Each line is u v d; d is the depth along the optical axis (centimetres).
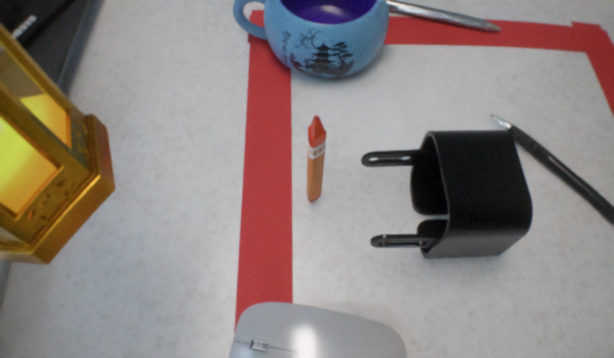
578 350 28.6
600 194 33.5
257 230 32.3
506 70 40.6
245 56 40.5
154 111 37.2
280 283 30.5
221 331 28.9
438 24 43.2
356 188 34.2
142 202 33.1
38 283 29.9
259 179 34.3
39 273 30.2
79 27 41.1
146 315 29.2
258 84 38.9
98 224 32.2
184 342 28.5
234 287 30.3
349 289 30.4
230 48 40.9
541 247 32.3
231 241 31.8
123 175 34.2
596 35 43.8
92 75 39.0
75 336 28.3
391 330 28.1
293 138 36.3
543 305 30.2
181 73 39.3
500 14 44.4
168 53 40.4
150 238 31.8
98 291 29.8
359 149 36.0
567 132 37.4
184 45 41.0
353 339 27.0
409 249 31.9
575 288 30.8
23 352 27.5
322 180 31.7
